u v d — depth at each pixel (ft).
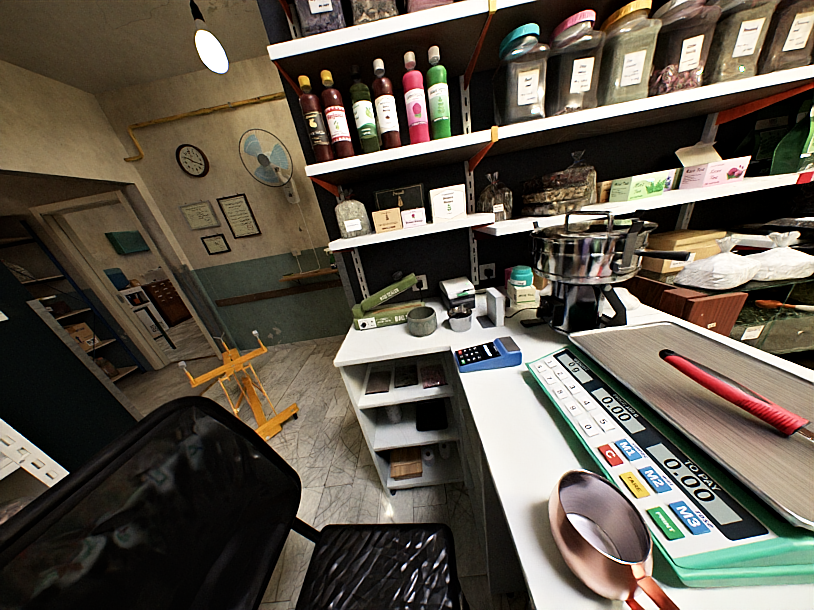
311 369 7.429
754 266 2.228
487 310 2.805
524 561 0.912
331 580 1.648
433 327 2.613
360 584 1.606
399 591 1.546
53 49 4.470
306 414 5.654
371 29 1.786
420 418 3.493
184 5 4.111
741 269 2.208
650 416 1.108
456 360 2.056
